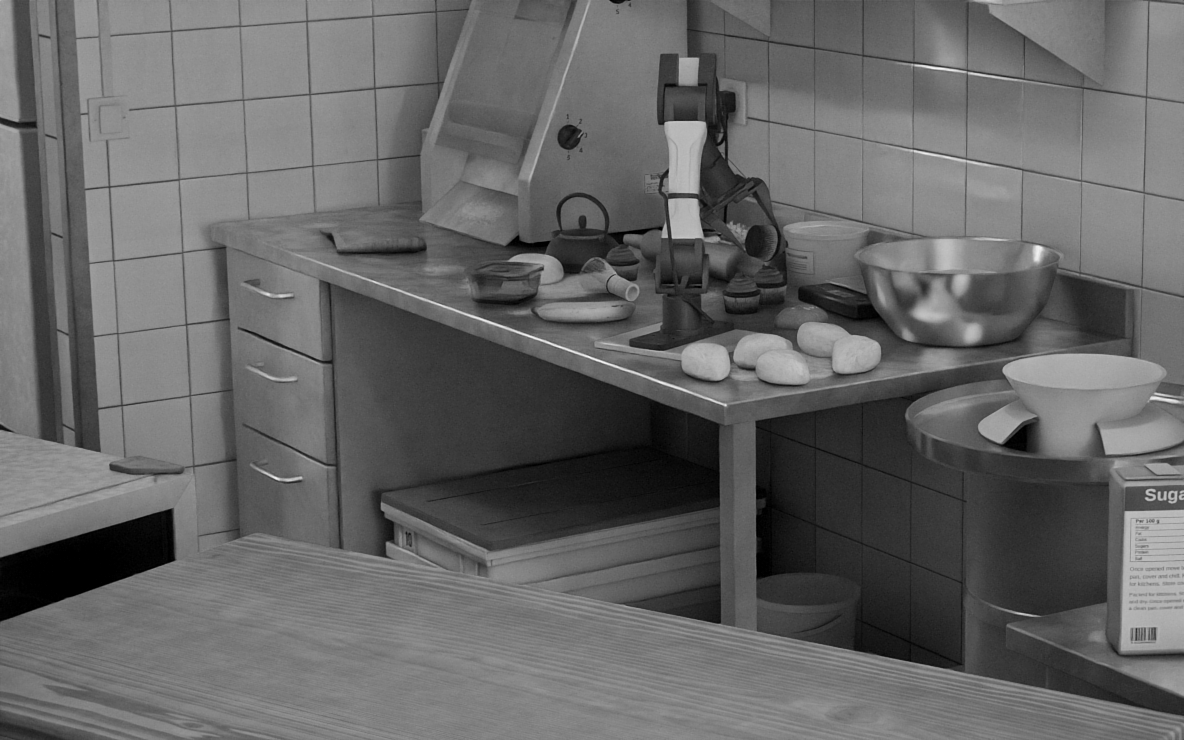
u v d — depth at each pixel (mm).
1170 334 4403
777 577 5166
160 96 5675
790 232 4908
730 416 4102
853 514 5223
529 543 5064
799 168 5231
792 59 5205
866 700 2828
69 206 5617
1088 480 3810
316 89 5848
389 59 5921
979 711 2790
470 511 5216
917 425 4105
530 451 5589
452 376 5467
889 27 4934
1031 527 3945
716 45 5422
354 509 5410
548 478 5430
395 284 5026
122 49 5616
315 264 5274
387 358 5388
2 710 2850
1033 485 3931
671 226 4468
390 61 5923
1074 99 4530
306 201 5882
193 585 3257
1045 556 3943
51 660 3001
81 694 2892
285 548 3398
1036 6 4364
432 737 2748
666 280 4467
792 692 2855
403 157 5981
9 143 7036
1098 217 4516
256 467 5577
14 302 7162
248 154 5796
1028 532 3950
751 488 4163
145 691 2897
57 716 2828
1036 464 3825
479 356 5490
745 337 4323
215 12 5703
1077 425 3974
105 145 5635
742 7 5210
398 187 5986
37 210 7024
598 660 2966
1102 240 4515
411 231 5559
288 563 3336
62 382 5783
